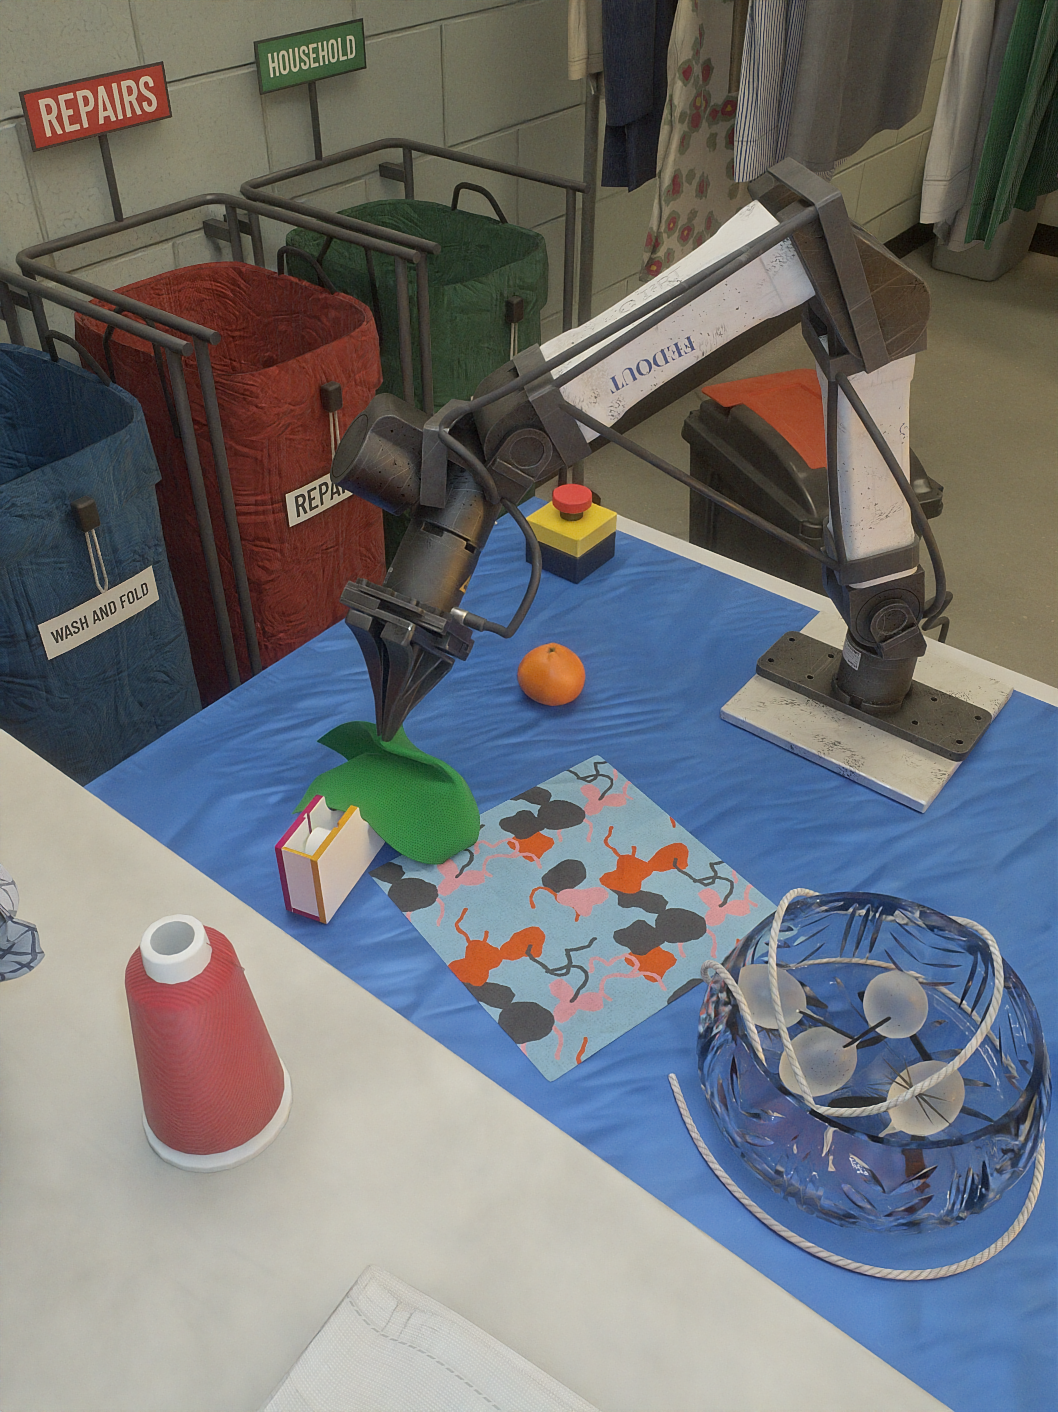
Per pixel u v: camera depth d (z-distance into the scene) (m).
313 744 1.038
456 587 0.863
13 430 1.607
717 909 0.898
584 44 1.953
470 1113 0.525
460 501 0.854
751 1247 0.703
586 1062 0.797
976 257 3.853
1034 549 2.647
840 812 0.980
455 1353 0.438
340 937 0.876
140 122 1.623
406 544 0.862
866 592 0.955
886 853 0.945
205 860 0.933
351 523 1.740
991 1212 0.720
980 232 1.716
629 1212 0.491
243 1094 0.489
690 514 2.260
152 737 1.591
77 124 1.554
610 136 2.030
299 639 1.757
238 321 1.818
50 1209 0.490
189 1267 0.472
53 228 1.628
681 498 2.804
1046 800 0.993
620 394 0.818
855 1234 0.709
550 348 0.831
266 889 0.911
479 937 0.876
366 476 0.824
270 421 1.525
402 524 1.992
